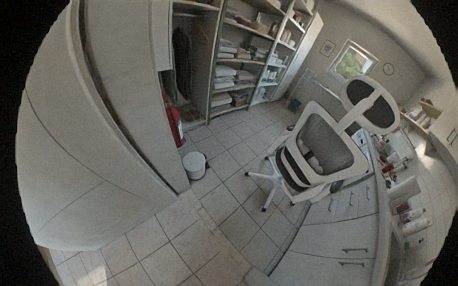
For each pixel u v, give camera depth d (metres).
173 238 0.719
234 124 1.697
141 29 0.124
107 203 0.309
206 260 0.691
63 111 0.076
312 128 0.537
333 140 0.439
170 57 0.372
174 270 0.575
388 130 0.243
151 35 0.150
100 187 0.247
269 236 0.922
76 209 0.176
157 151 0.410
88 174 0.190
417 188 0.220
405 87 0.816
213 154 1.289
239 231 0.894
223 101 1.479
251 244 0.848
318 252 0.544
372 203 0.467
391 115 0.218
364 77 0.258
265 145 1.616
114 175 0.277
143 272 0.476
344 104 0.368
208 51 0.827
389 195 0.403
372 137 0.970
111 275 0.328
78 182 0.165
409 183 0.284
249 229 0.924
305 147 0.614
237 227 0.911
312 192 0.583
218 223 0.891
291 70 1.902
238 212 0.993
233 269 0.693
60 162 0.099
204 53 0.874
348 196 0.733
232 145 1.446
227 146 1.414
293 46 1.494
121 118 0.223
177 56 0.799
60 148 0.093
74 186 0.154
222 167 1.225
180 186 0.832
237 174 1.226
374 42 0.920
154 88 0.242
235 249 0.796
